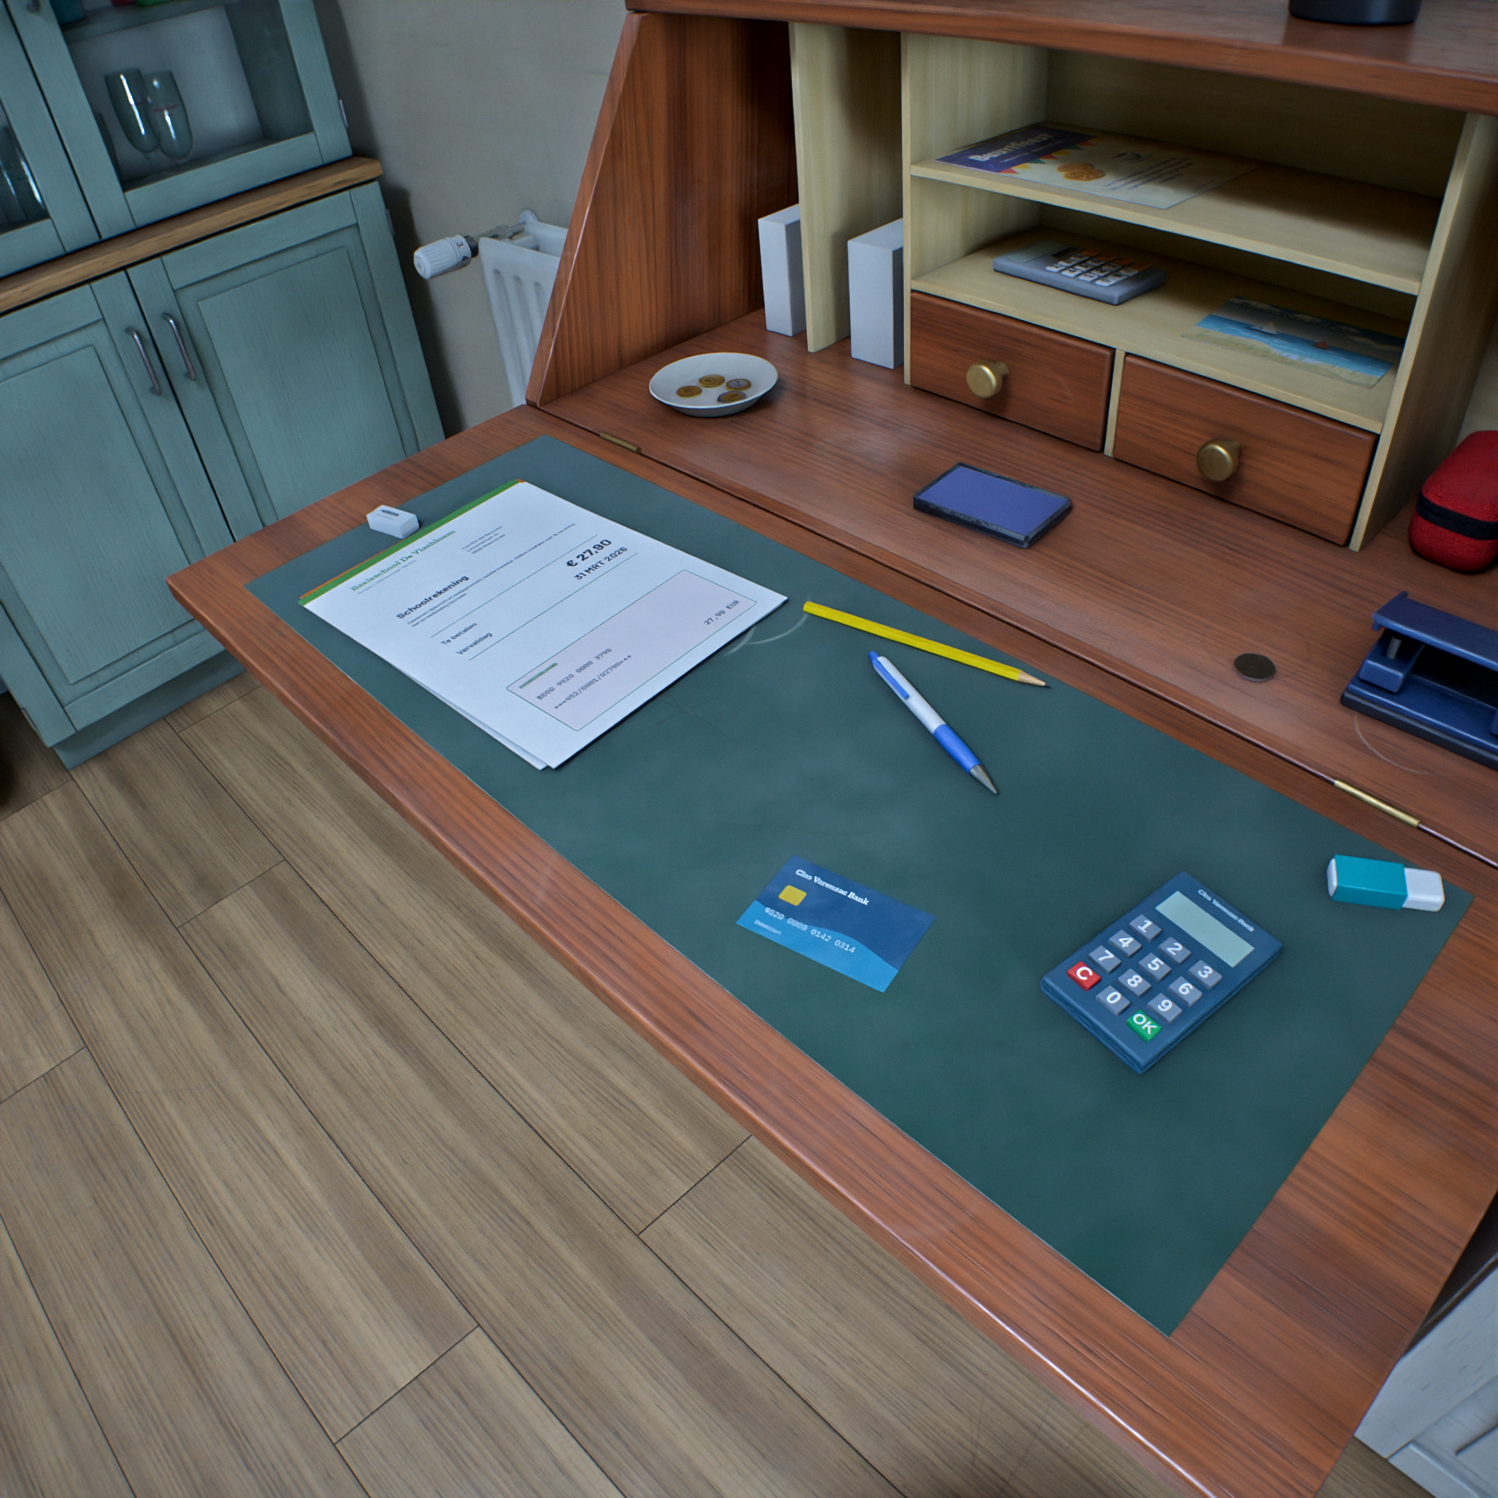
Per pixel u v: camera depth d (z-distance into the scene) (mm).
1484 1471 838
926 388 993
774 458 931
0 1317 1195
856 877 598
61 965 1581
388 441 2017
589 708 709
